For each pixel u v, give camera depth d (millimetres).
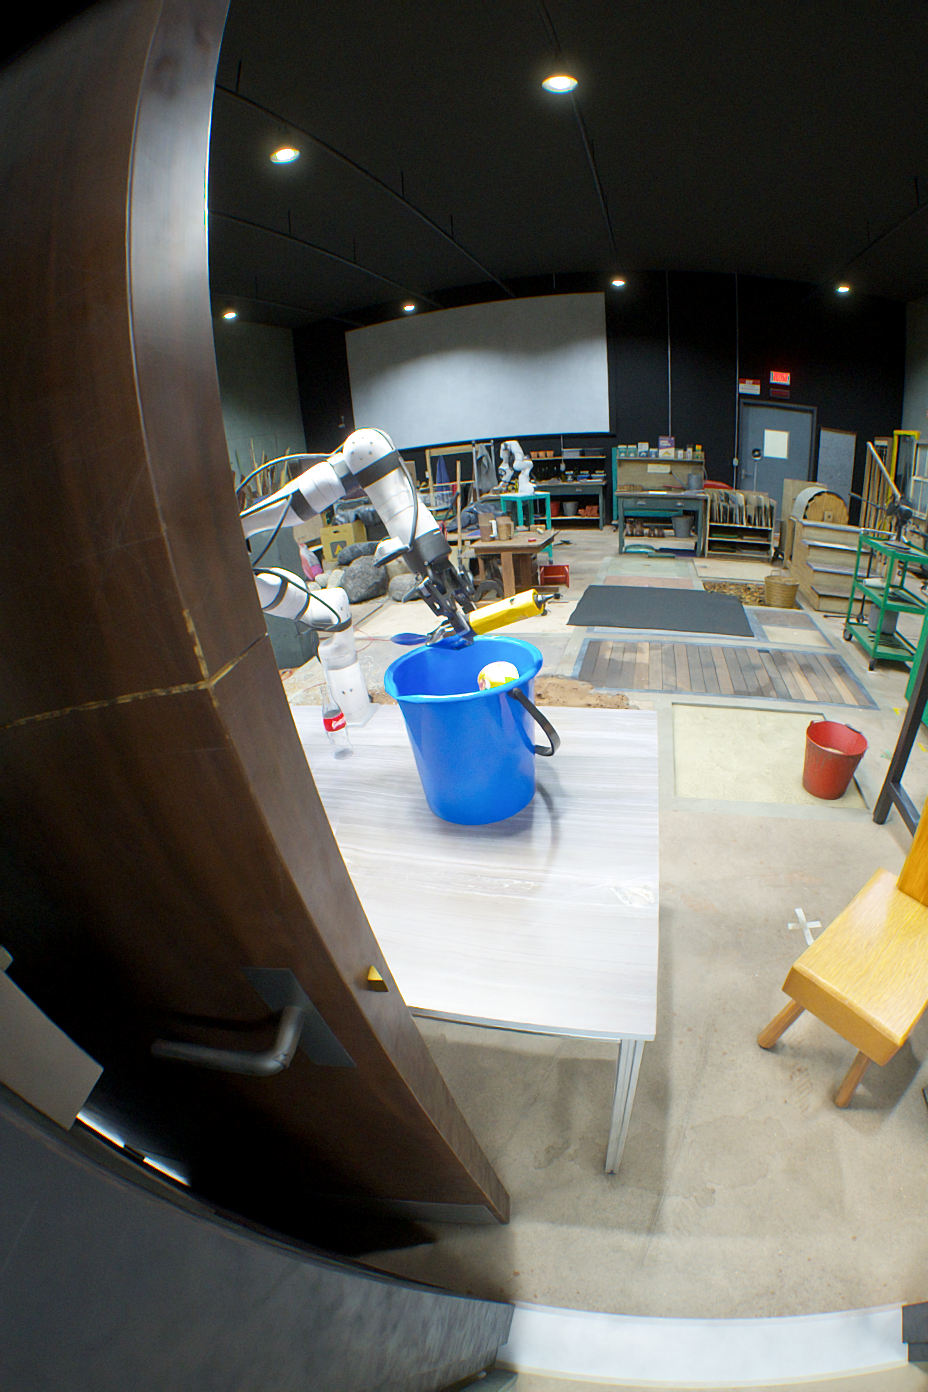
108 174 62
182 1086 523
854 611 4355
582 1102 1247
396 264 4920
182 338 149
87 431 139
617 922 761
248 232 2945
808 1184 999
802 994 1043
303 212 2904
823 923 1662
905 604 3132
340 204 2947
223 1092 518
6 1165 69
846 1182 983
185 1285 118
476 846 909
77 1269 77
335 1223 968
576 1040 1397
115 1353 73
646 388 7036
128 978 371
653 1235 953
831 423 6744
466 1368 523
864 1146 1048
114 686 213
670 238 4472
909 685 2706
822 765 2136
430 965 711
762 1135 1124
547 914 780
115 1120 709
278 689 286
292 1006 377
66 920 326
